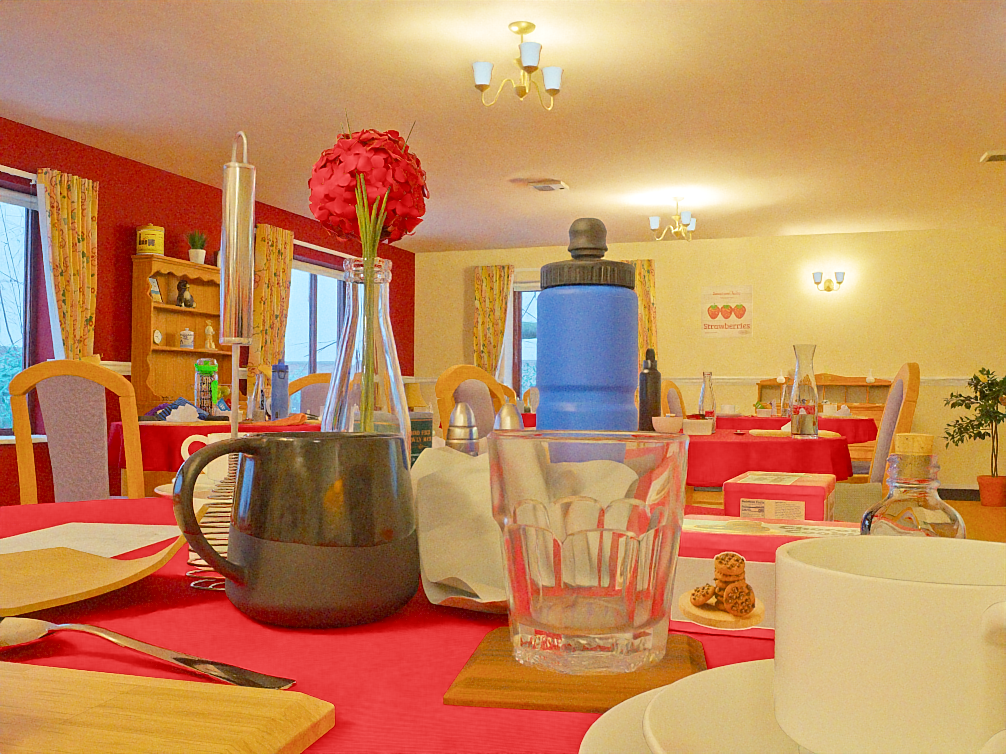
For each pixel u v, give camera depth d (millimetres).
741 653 430
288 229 7759
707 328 8952
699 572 464
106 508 952
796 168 6175
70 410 3123
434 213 7829
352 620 463
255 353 7171
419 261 10001
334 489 458
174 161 6098
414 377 9955
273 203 7445
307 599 452
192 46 4066
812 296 8648
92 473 3151
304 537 454
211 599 535
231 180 561
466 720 339
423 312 9977
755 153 5809
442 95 4739
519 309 9888
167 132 5417
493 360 9554
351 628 472
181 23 3810
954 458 8219
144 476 5951
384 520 470
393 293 9548
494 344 9557
